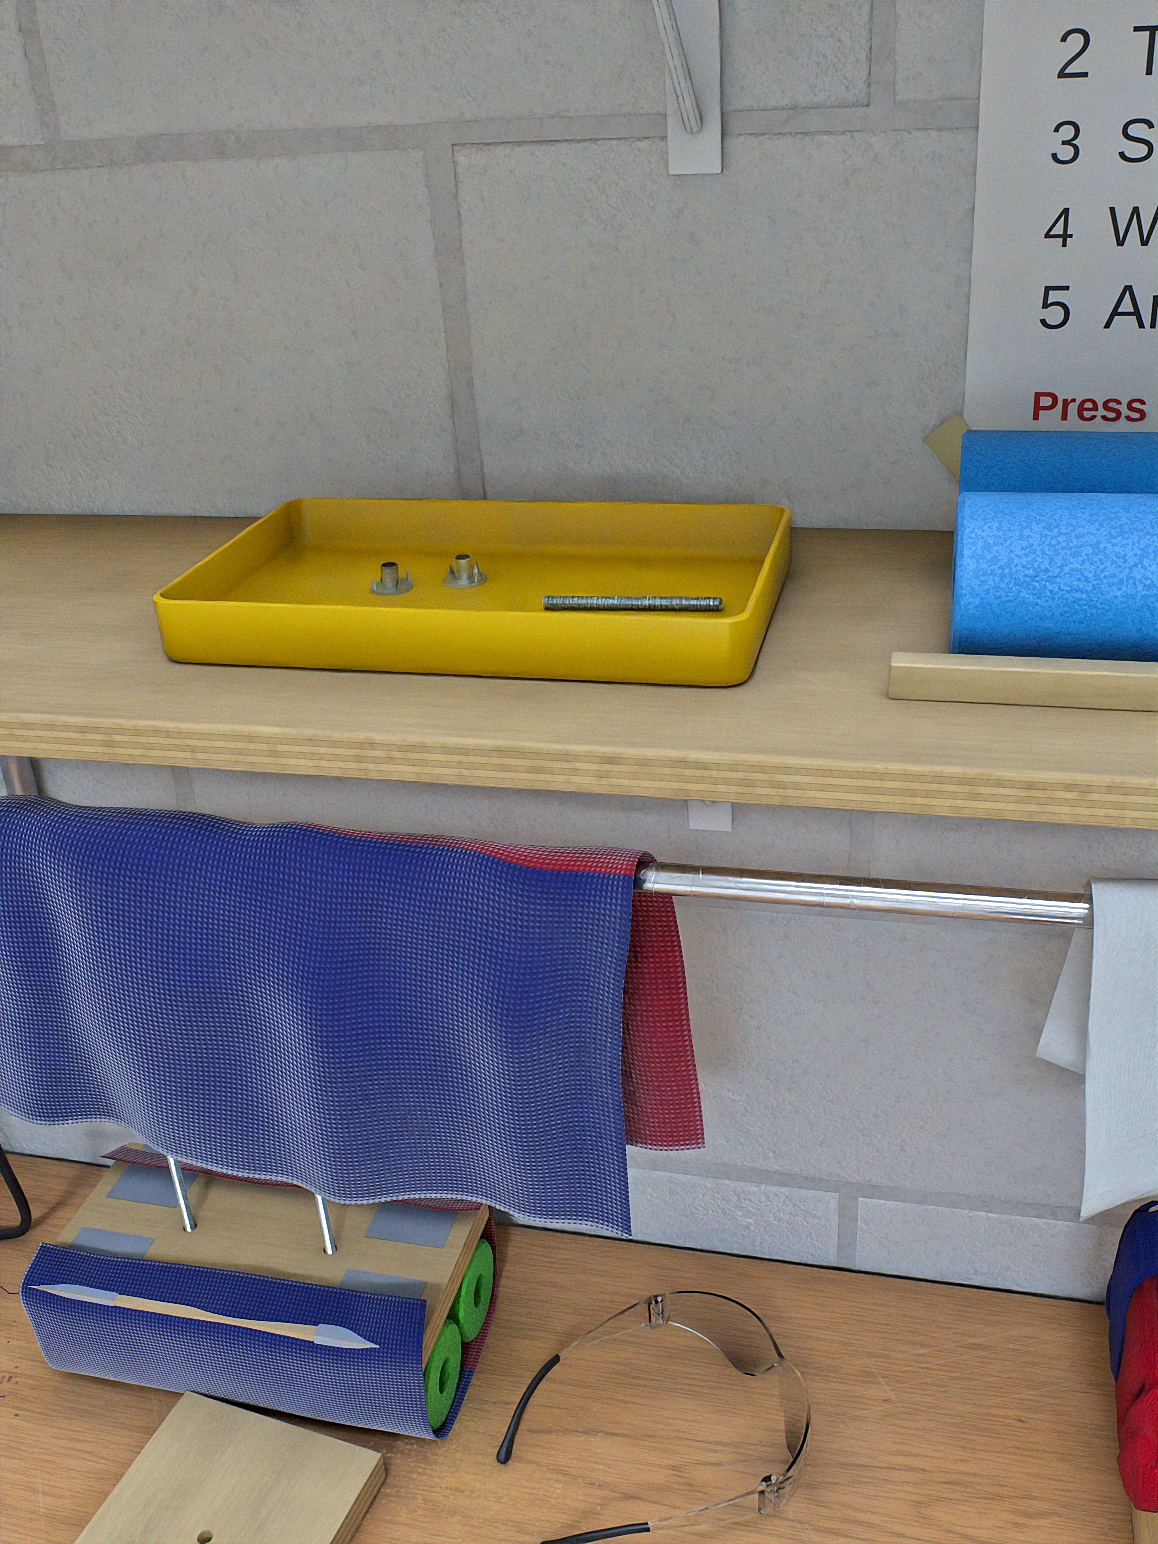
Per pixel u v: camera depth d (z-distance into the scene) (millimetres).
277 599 639
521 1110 571
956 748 483
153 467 775
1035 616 507
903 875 780
